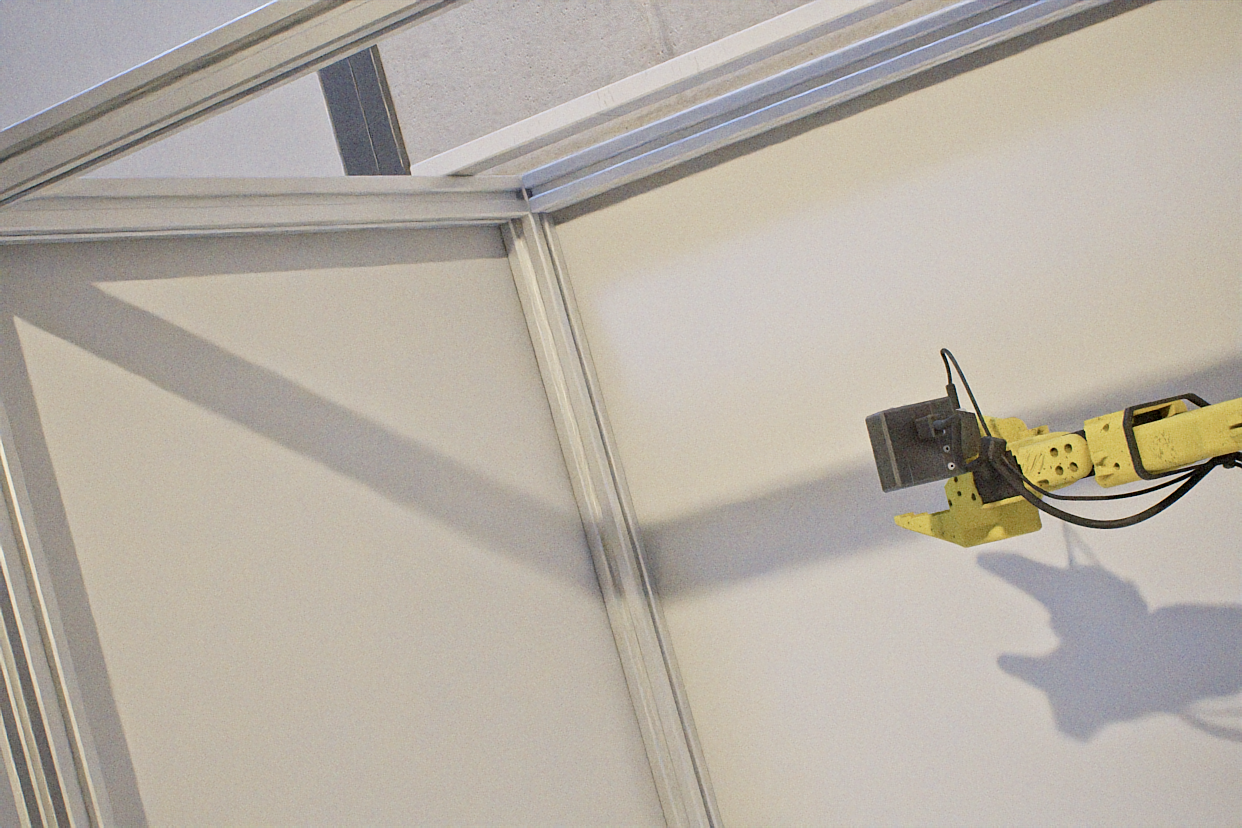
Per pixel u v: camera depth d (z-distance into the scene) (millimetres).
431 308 1563
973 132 1502
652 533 1656
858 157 1545
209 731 1271
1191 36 1423
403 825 1391
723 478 1622
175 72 1051
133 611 1245
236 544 1331
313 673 1358
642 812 1618
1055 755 1514
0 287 1226
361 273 1506
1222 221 1424
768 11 1725
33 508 1203
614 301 1654
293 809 1312
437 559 1492
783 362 1589
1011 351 1503
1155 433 1129
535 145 1552
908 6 1667
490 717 1495
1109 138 1456
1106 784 1498
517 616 1552
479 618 1514
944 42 1475
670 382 1636
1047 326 1489
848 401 1567
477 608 1515
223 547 1321
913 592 1555
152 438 1295
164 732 1241
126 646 1234
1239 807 1454
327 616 1383
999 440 1196
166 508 1289
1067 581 1498
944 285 1523
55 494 1220
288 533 1373
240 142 1982
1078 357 1480
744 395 1607
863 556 1572
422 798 1413
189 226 1331
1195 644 1459
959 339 1521
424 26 1887
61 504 1221
